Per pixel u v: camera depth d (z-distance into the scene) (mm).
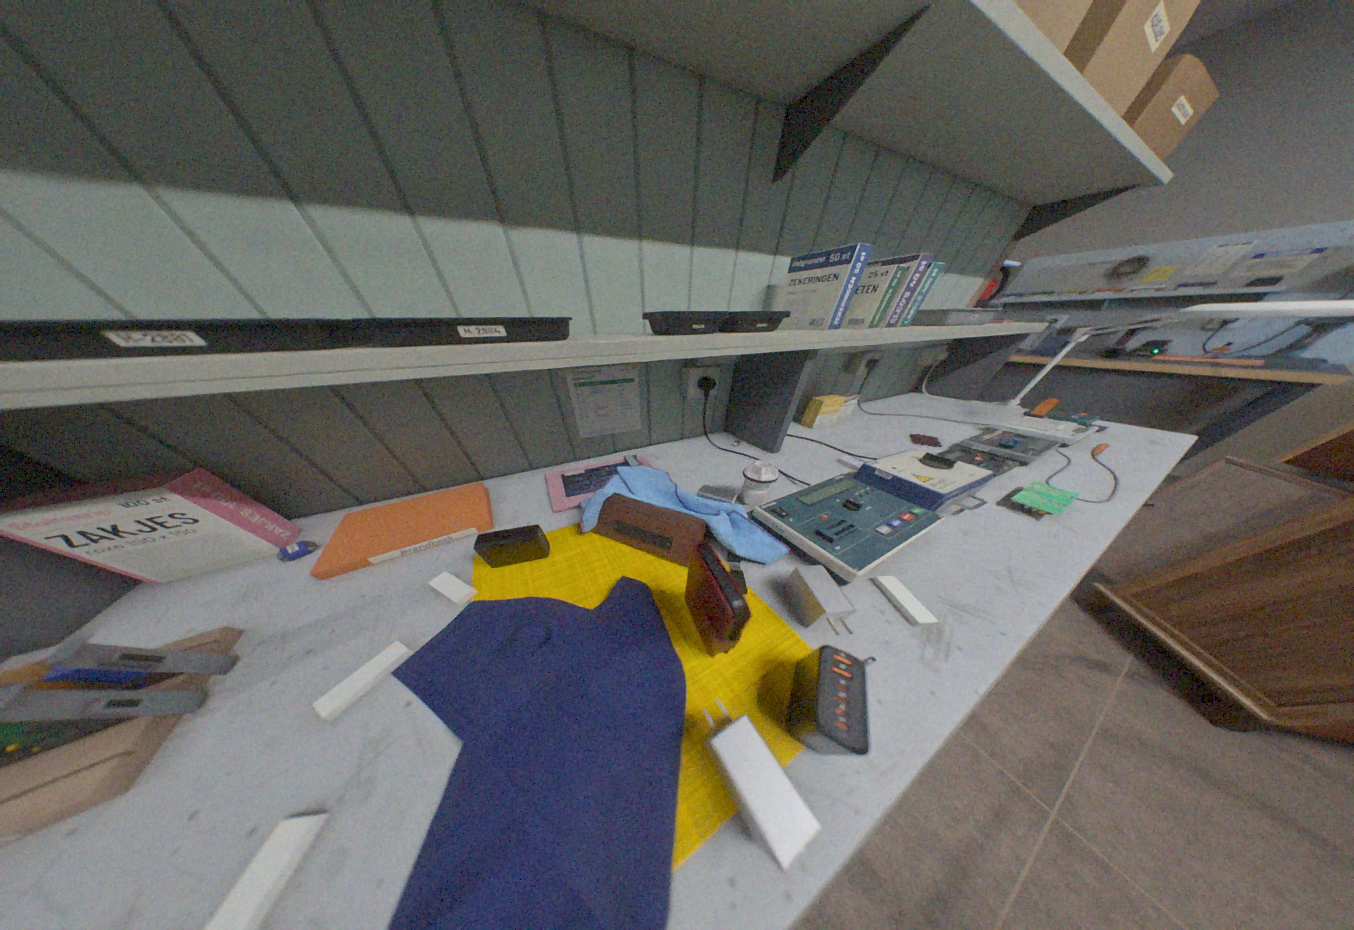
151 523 304
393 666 252
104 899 153
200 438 352
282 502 435
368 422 418
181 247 266
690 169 395
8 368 163
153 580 335
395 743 208
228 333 205
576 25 283
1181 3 379
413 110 273
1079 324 1680
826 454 643
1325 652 567
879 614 294
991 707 702
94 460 325
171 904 151
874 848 518
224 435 360
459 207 325
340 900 151
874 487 485
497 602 300
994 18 281
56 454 311
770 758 164
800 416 897
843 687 190
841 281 452
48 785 179
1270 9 1095
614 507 383
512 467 573
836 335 458
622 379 554
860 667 198
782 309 554
